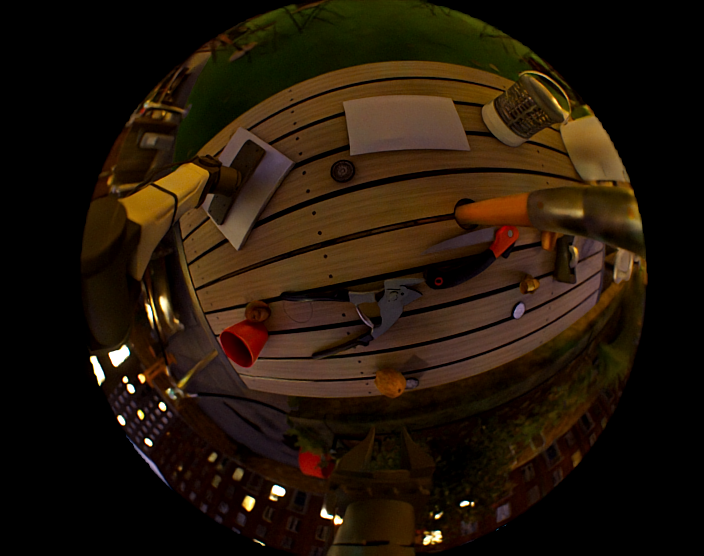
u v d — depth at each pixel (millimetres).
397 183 279
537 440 1612
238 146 258
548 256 272
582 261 247
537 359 565
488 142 226
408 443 121
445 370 383
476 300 324
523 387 509
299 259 336
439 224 292
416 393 733
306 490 2317
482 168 250
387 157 267
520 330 333
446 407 577
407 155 262
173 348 1933
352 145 255
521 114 114
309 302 361
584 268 249
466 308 331
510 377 577
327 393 445
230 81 614
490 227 280
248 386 502
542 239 141
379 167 274
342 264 330
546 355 544
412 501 53
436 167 262
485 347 354
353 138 250
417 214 292
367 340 349
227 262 357
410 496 56
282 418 1824
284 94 226
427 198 281
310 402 804
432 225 294
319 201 303
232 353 336
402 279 301
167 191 85
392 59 592
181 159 927
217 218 301
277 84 717
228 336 336
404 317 349
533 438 1793
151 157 744
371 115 231
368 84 214
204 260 365
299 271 343
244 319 399
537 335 332
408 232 302
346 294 324
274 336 401
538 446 1385
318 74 691
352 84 217
